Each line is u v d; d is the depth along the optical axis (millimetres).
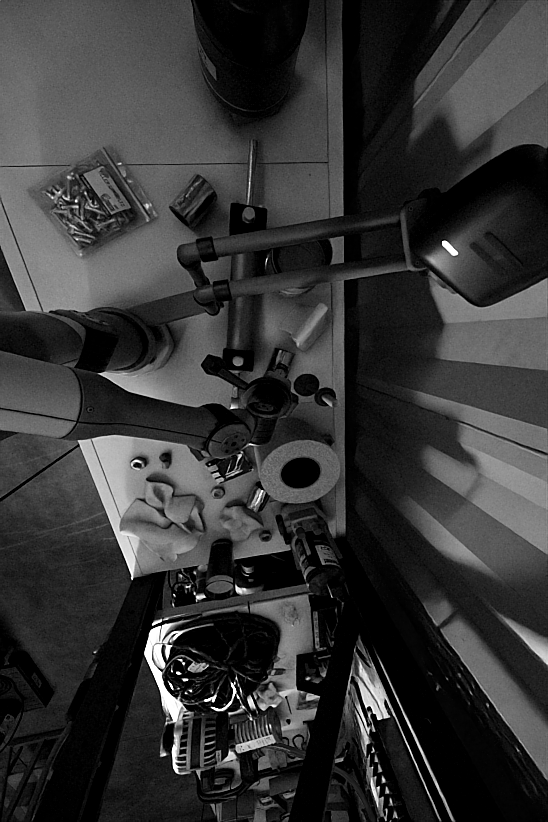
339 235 269
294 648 842
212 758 738
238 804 1084
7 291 1246
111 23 399
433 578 628
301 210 512
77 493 1635
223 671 703
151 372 575
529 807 461
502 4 295
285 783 1091
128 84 423
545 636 352
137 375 529
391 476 690
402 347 621
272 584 1267
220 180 479
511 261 166
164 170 464
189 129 451
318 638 774
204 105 443
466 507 492
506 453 368
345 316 840
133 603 681
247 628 744
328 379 634
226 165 473
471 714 572
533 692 422
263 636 747
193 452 579
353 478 1044
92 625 2013
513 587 389
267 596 757
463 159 406
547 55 285
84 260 492
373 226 263
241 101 399
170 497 672
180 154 460
